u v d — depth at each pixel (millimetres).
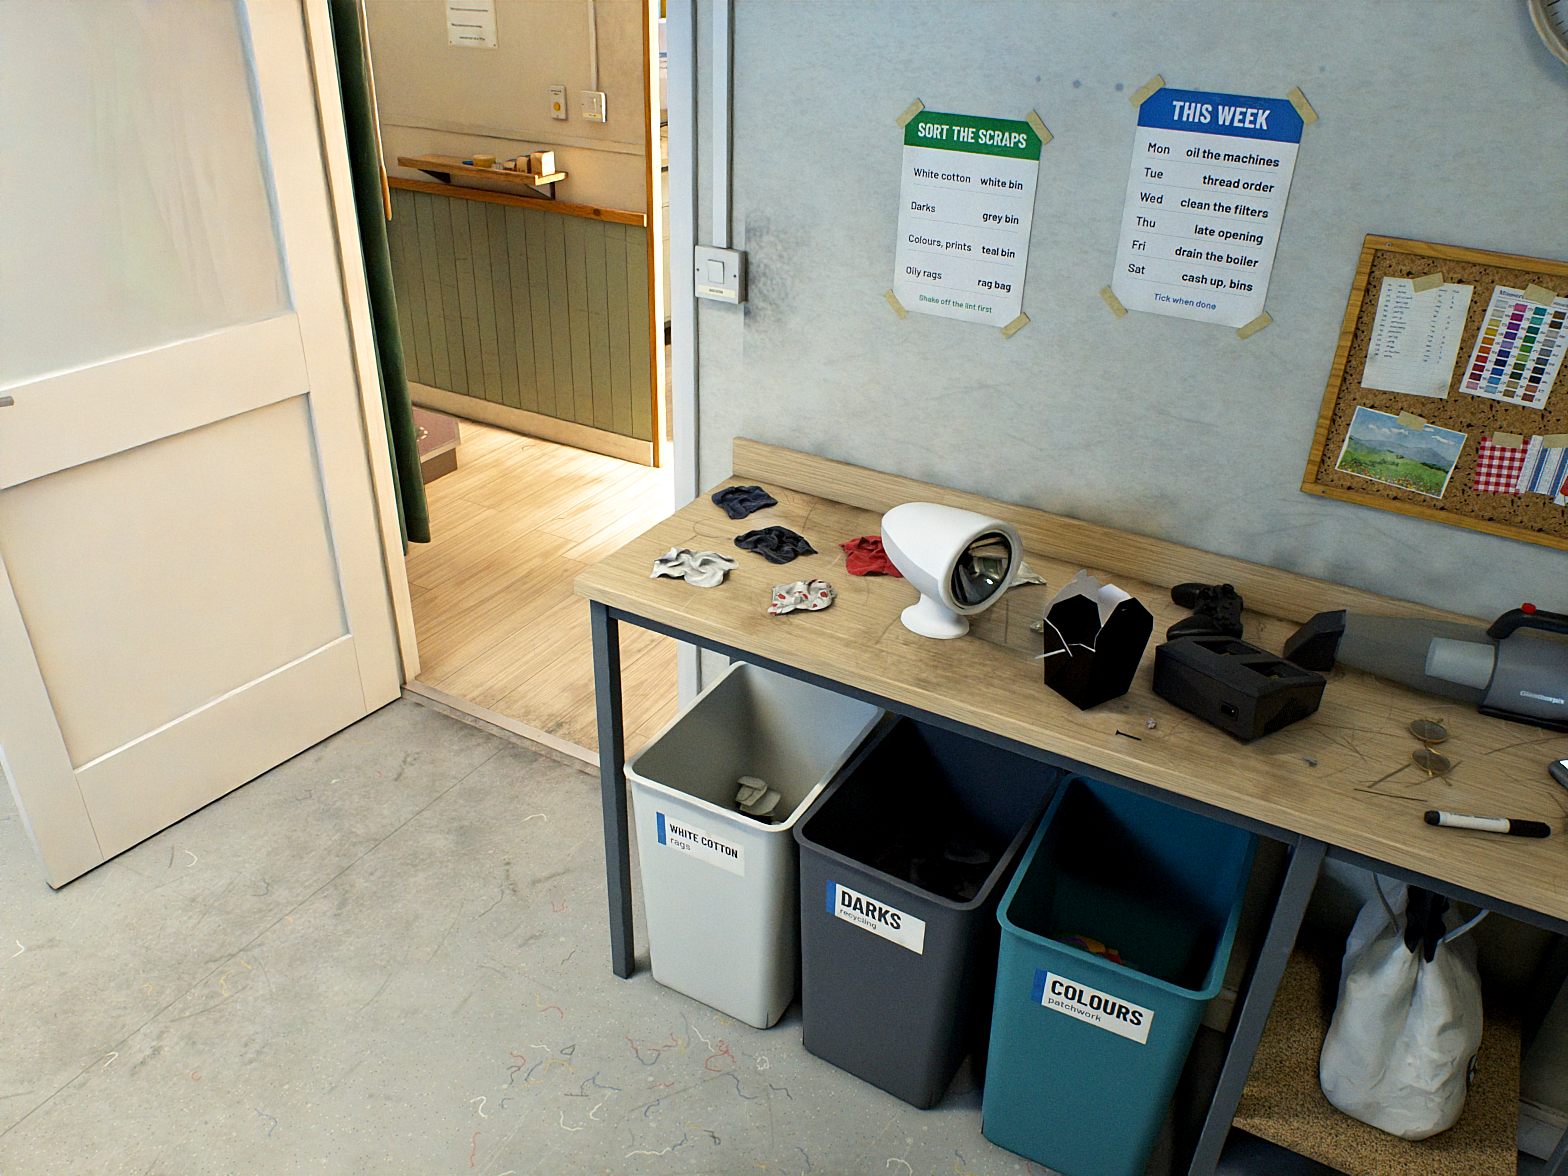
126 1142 1887
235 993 2163
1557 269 1400
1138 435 1765
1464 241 1450
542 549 3728
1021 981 1727
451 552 3694
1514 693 1495
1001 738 1558
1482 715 1543
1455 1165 1562
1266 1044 1735
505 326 4383
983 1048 2105
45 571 2170
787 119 1831
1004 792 2093
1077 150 1636
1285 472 1680
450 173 4212
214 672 2538
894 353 1910
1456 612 1641
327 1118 1942
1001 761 2071
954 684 1577
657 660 3187
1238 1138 1954
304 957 2244
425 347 4639
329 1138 1909
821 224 1878
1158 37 1525
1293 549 1720
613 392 4258
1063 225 1689
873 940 1855
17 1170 1834
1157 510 1800
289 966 2224
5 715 2174
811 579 1819
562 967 2244
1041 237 1712
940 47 1669
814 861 1846
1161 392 1721
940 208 1767
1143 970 2097
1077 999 1690
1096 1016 1688
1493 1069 1700
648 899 2107
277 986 2181
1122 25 1540
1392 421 1570
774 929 1990
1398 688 1595
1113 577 1850
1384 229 1488
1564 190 1375
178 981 2182
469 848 2524
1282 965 1481
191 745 2529
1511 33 1337
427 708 2966
